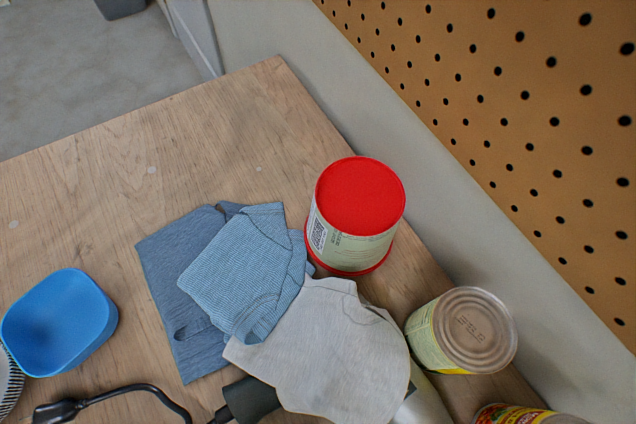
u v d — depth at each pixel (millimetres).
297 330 351
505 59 219
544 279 304
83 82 1755
